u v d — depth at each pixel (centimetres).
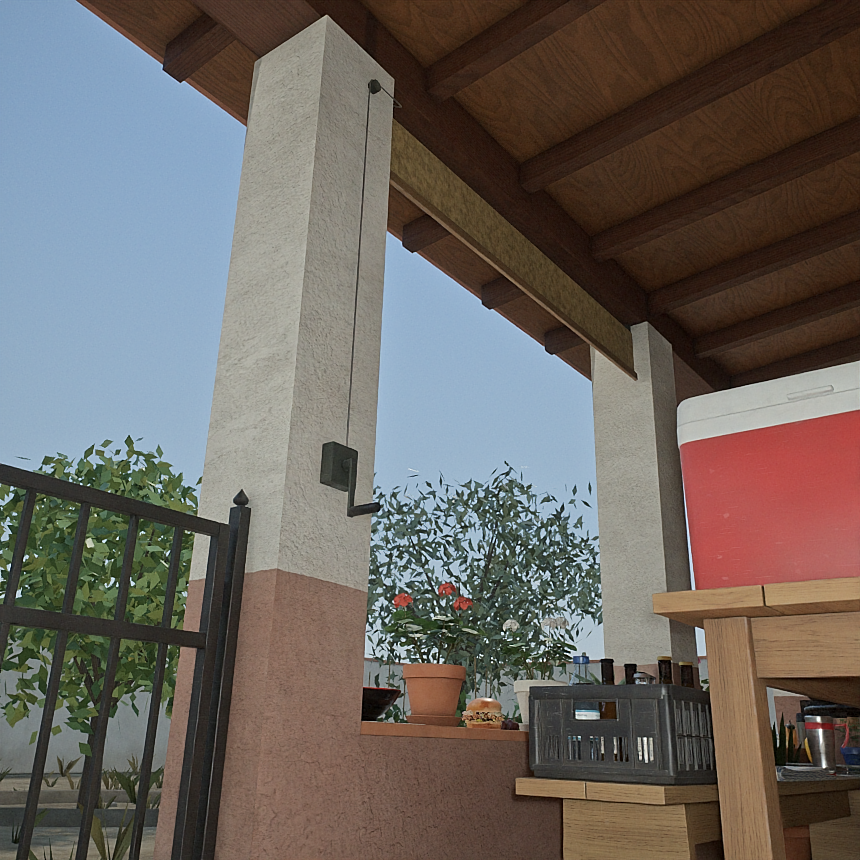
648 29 270.2
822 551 128.7
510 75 284.4
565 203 347.2
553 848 246.7
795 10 266.6
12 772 1136.0
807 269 400.9
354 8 251.7
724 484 140.8
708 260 389.9
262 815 165.7
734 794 130.0
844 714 385.6
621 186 339.2
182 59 259.9
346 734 188.2
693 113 304.6
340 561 197.5
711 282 393.2
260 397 202.6
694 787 153.4
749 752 130.4
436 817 207.4
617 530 376.0
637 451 381.6
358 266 223.0
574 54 277.7
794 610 130.9
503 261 306.9
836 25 260.5
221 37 253.2
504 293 389.5
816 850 292.1
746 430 141.0
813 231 370.3
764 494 136.3
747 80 278.8
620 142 302.2
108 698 156.7
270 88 243.1
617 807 161.2
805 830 328.5
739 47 278.4
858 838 285.8
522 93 291.9
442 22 263.8
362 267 226.6
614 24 267.8
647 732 153.1
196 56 259.1
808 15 266.1
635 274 397.4
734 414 143.1
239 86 283.1
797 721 496.2
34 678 665.7
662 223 347.9
